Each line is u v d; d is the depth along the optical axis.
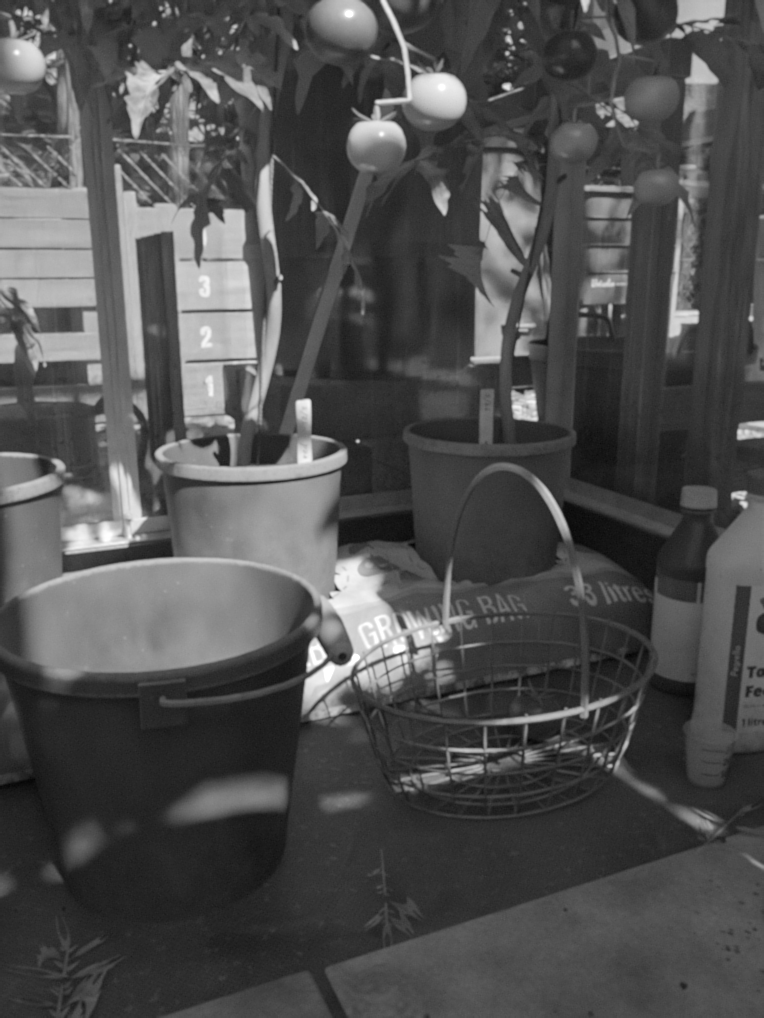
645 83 0.685
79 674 0.502
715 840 0.661
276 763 0.586
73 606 0.669
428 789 0.728
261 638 0.693
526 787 0.725
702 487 0.871
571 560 0.646
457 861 0.638
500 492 0.951
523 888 0.610
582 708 0.656
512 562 0.979
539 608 0.944
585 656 0.647
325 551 0.900
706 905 0.590
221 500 0.838
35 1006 0.513
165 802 0.541
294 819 0.689
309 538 0.874
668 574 0.867
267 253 0.788
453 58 0.897
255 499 0.836
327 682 0.843
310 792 0.725
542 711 0.776
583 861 0.638
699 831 0.672
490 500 0.954
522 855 0.645
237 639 0.705
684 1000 0.513
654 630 0.897
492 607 0.927
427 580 0.951
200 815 0.553
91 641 0.680
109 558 1.084
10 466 0.896
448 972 0.534
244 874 0.593
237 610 0.703
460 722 0.637
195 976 0.534
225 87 0.654
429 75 0.623
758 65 0.733
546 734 0.779
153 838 0.550
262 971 0.538
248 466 0.891
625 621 0.979
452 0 0.783
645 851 0.648
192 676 0.508
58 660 0.655
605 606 0.975
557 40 0.693
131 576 0.696
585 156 0.689
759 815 0.691
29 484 0.765
